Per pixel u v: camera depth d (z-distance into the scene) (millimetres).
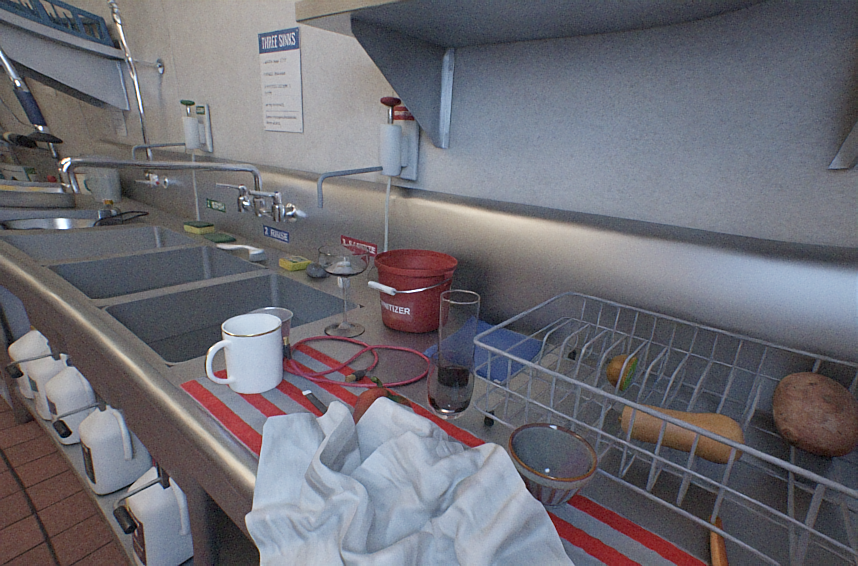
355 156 1217
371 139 1163
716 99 677
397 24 776
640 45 725
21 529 1554
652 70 721
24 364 1824
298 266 1266
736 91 661
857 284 594
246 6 1387
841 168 618
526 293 903
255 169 1350
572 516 478
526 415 565
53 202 1905
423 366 773
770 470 574
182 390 665
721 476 554
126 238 1655
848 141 608
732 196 689
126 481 1433
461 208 972
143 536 1127
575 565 422
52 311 972
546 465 526
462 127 976
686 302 717
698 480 544
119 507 876
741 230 691
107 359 762
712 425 524
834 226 630
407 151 1068
